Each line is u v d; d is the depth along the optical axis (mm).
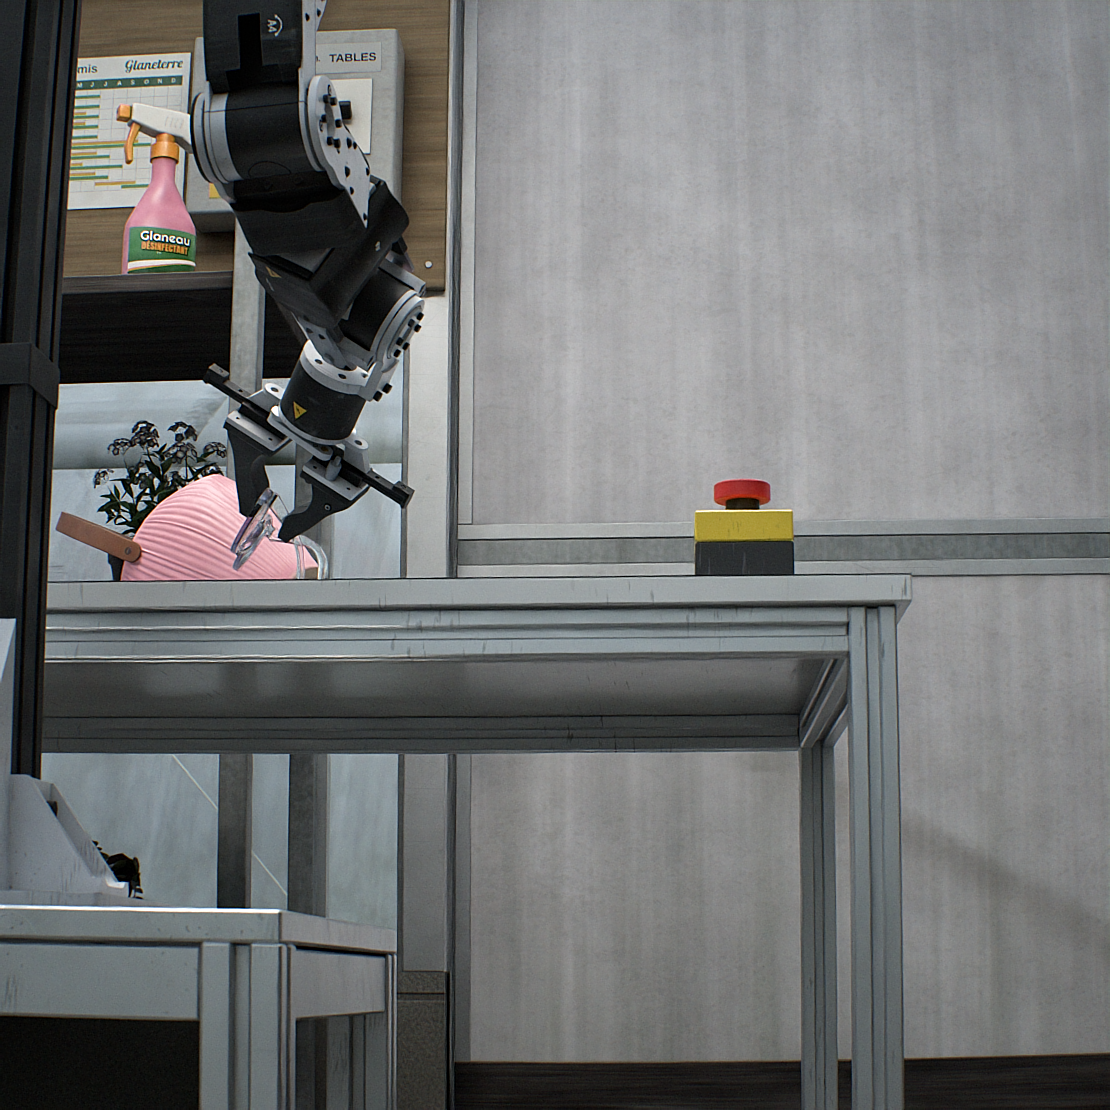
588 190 2857
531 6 2910
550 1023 2668
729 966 2668
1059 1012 2634
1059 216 2816
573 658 1503
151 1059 2595
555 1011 2670
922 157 2840
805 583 1474
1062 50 2857
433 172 2759
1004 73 2856
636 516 2776
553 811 2715
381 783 4321
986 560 2738
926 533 2748
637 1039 2659
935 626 2729
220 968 1047
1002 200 2824
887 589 1471
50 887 1232
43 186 1317
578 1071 2652
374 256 1458
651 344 2815
